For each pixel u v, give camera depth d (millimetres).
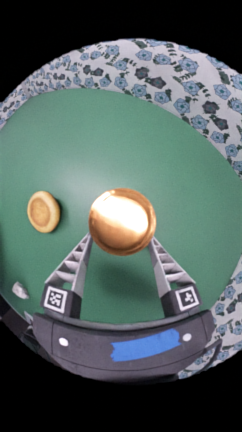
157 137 209
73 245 171
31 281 139
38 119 147
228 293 215
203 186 226
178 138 220
